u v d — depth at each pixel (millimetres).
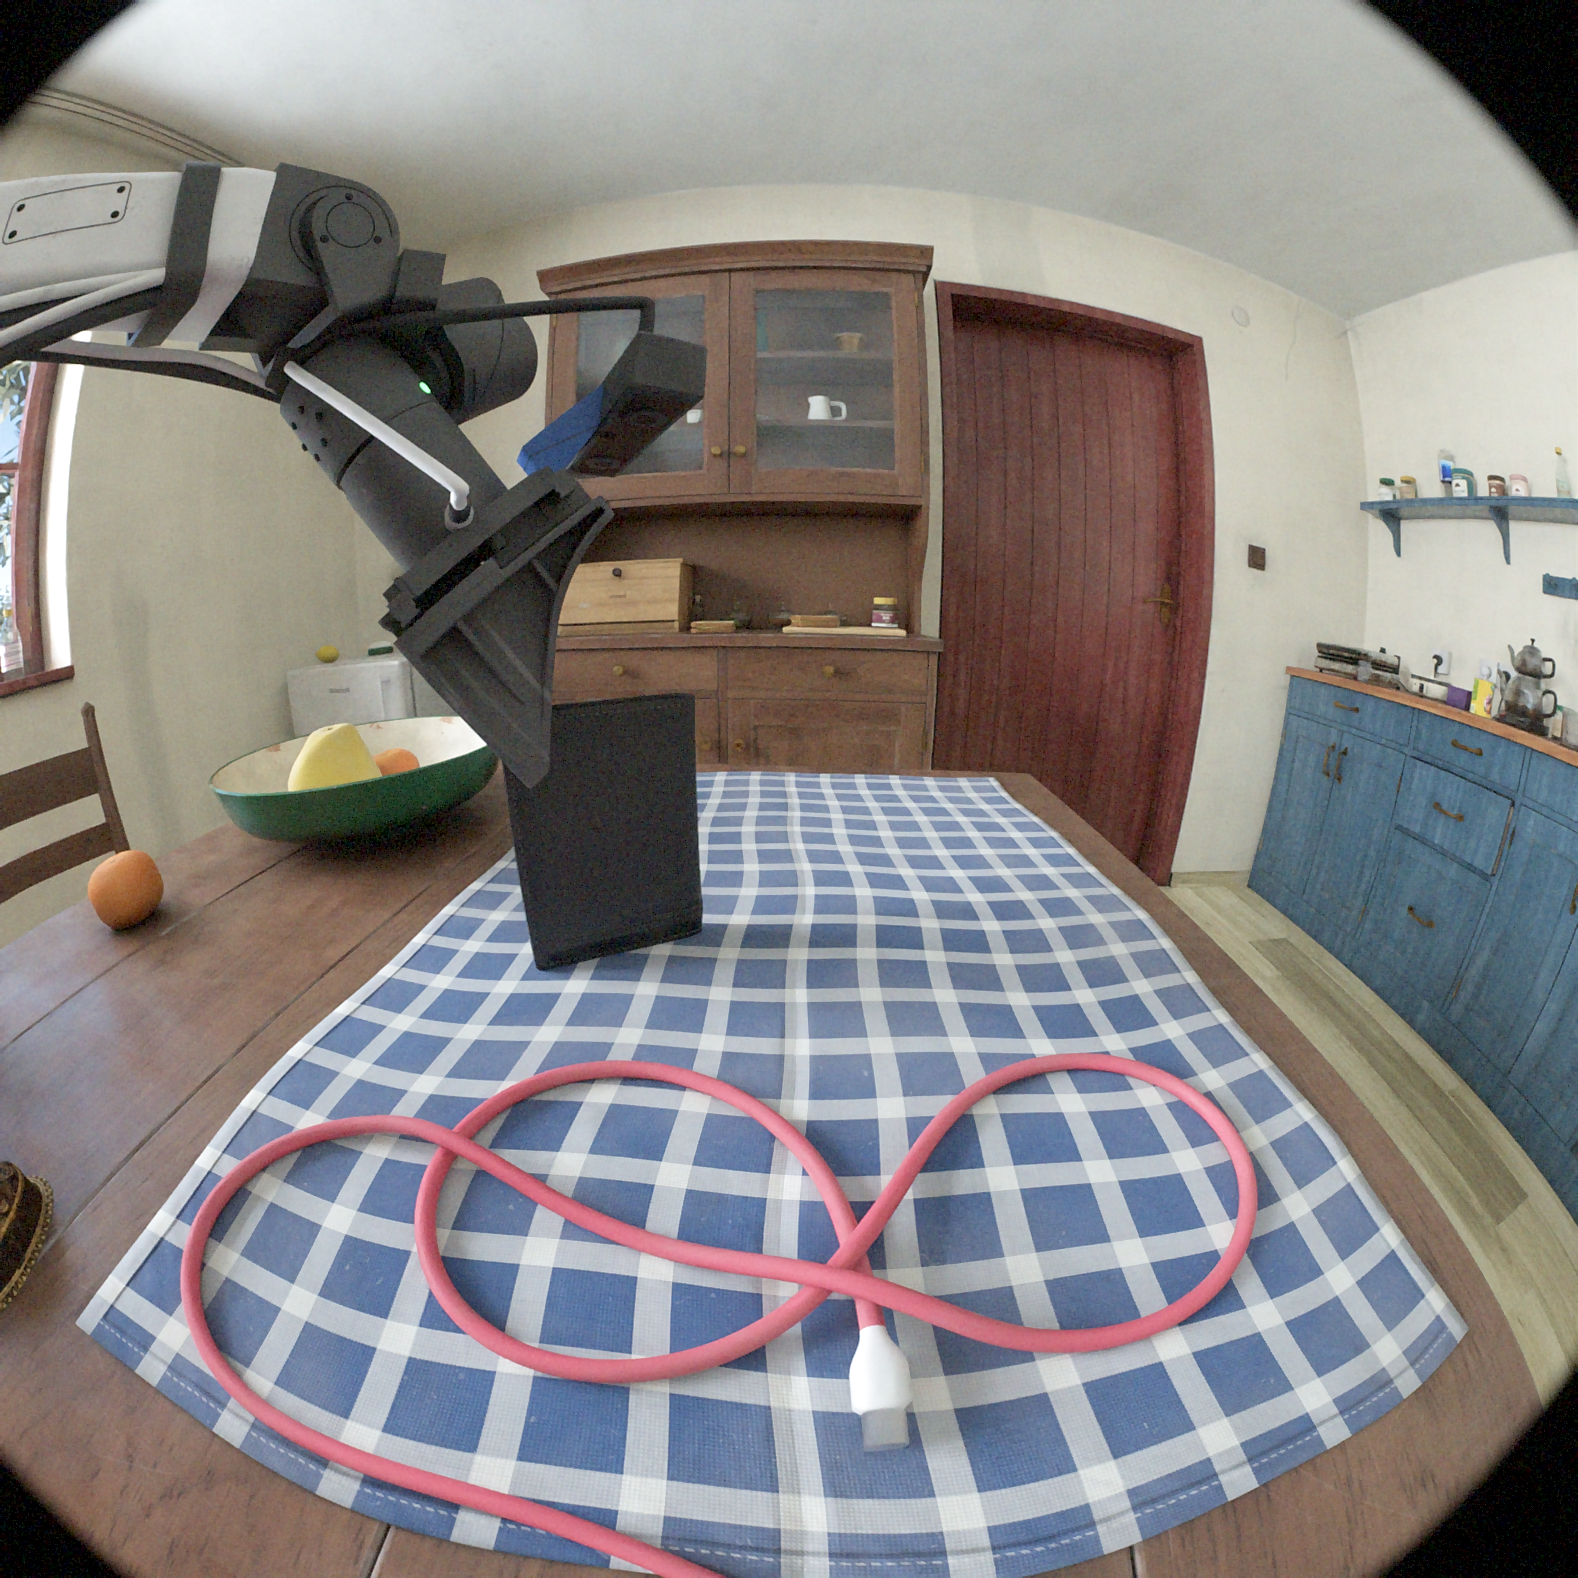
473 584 202
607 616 1553
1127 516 1706
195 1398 53
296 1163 150
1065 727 1962
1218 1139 158
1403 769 1079
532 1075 215
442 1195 154
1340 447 1321
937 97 813
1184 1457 56
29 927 662
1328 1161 128
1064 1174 161
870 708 1451
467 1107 194
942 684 1811
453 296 193
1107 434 1623
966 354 1602
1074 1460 68
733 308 1285
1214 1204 133
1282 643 1611
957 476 1608
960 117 881
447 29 436
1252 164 614
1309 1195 119
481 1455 74
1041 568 1806
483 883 378
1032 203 1229
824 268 1223
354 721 1482
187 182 59
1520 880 612
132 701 991
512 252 1455
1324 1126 143
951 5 450
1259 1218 120
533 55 616
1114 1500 53
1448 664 1093
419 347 194
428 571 193
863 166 1191
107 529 811
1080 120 754
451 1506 57
